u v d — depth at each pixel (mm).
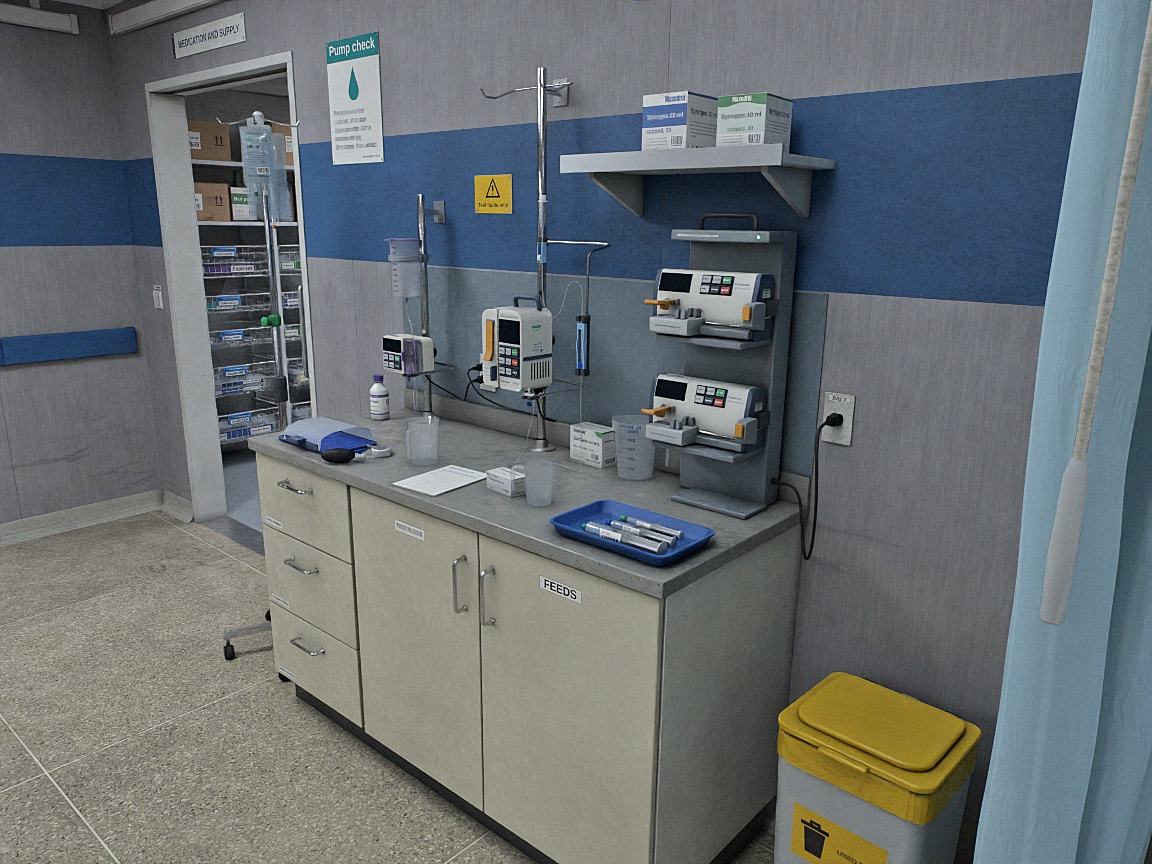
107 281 4154
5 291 3837
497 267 2511
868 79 1699
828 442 1906
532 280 2419
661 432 1902
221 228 5332
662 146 1836
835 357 1857
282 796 2282
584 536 1698
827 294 1838
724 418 1867
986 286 1625
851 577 1931
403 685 2201
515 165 2385
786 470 1986
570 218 2287
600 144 2173
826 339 1863
